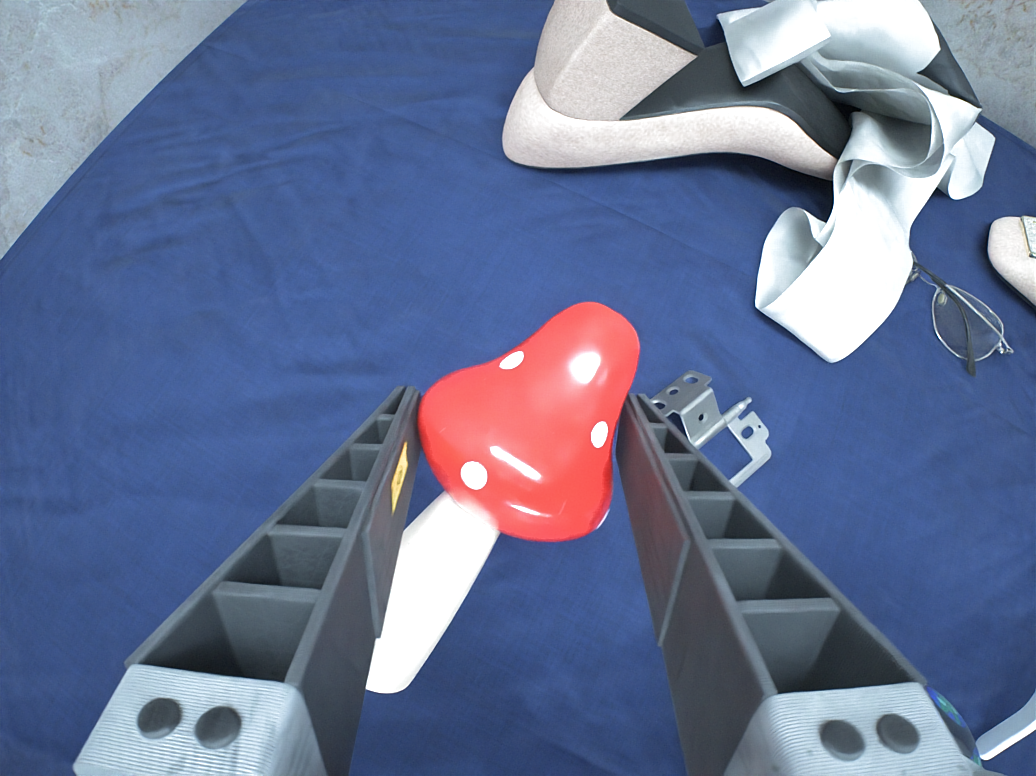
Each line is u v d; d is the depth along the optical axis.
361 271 0.332
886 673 0.059
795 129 0.304
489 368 0.119
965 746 0.184
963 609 0.280
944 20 0.368
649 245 0.346
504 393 0.112
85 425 0.295
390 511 0.098
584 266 0.339
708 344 0.326
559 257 0.340
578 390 0.112
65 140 0.332
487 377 0.116
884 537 0.293
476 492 0.107
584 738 0.257
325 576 0.082
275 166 0.355
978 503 0.301
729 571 0.080
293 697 0.054
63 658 0.254
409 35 0.399
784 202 0.363
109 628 0.261
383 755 0.250
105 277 0.325
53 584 0.266
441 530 0.124
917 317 0.340
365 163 0.358
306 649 0.059
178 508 0.283
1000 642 0.274
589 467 0.112
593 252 0.342
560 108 0.300
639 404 0.123
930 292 0.347
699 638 0.075
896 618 0.278
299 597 0.067
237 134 0.363
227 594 0.067
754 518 0.085
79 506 0.280
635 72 0.273
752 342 0.327
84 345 0.310
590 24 0.250
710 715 0.068
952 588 0.284
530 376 0.113
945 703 0.201
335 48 0.392
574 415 0.111
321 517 0.093
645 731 0.258
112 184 0.348
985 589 0.284
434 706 0.259
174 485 0.287
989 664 0.270
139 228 0.337
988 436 0.315
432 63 0.390
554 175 0.360
